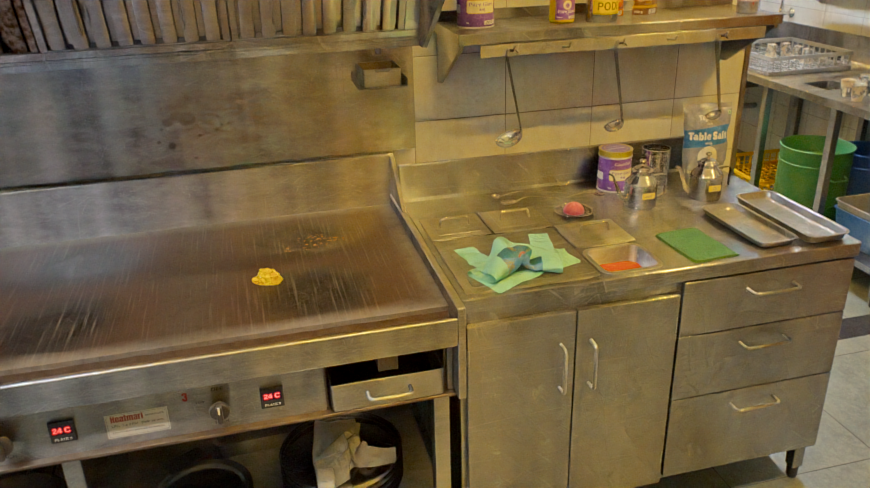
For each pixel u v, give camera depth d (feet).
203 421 5.642
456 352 5.839
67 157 7.096
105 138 7.115
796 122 15.524
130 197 7.257
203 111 7.243
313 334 5.705
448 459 6.539
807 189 12.599
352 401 5.844
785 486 8.017
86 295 6.208
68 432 5.369
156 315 5.872
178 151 7.327
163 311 5.928
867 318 11.141
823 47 13.968
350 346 5.521
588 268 6.467
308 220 7.579
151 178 7.244
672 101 8.526
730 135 8.888
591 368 6.638
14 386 5.003
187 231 7.396
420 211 7.818
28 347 5.483
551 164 8.354
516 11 7.629
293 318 5.776
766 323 6.961
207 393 5.561
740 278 6.669
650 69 8.308
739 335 6.922
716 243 6.887
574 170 8.454
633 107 8.433
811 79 12.802
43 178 7.114
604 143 8.515
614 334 6.557
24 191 7.000
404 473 7.277
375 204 7.911
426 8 6.570
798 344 7.151
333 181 7.701
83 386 5.123
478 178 8.199
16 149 6.959
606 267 6.851
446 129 7.985
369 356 5.593
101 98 6.973
